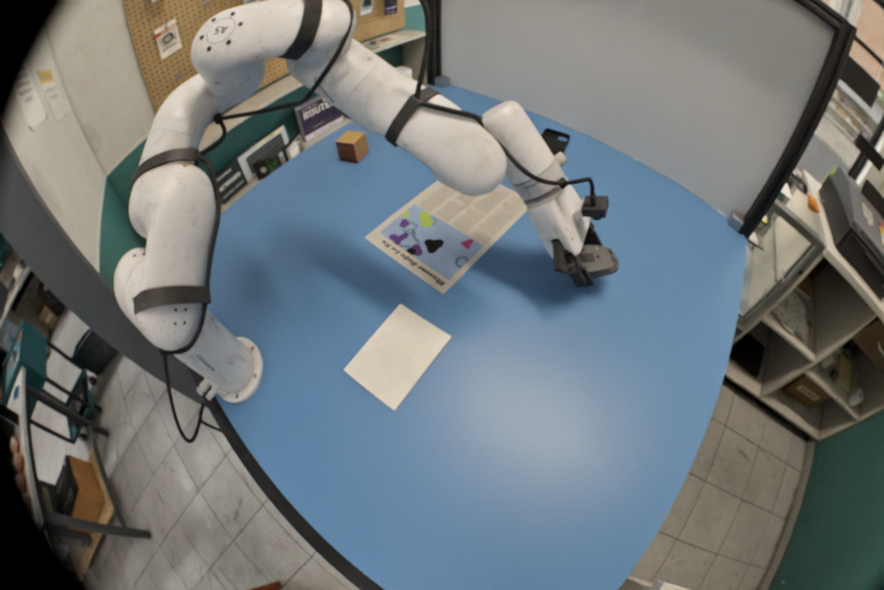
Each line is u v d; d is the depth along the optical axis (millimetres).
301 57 265
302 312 551
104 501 468
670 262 659
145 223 201
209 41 176
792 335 924
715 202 774
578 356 534
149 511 687
